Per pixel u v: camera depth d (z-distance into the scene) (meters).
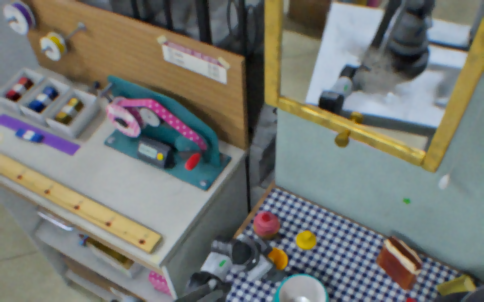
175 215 1.195
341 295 1.157
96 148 1.297
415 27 0.643
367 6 0.654
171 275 1.264
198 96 1.190
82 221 1.195
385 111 0.793
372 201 1.146
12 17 1.210
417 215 1.101
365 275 1.178
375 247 1.212
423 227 1.123
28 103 1.335
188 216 1.193
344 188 1.161
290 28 0.753
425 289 1.159
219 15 1.304
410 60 0.690
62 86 1.350
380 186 1.088
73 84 1.411
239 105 1.140
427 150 0.813
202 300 0.775
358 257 1.200
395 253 1.083
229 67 1.052
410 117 0.776
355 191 1.149
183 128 1.143
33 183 1.230
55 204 1.220
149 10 1.283
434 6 0.603
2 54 1.618
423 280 1.169
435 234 1.120
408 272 1.091
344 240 1.222
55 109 1.304
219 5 1.324
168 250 1.153
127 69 1.244
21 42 1.492
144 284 1.653
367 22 0.675
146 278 1.662
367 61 0.730
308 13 0.713
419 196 1.047
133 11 1.164
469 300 0.857
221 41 1.257
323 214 1.257
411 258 1.069
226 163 1.252
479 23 0.590
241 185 1.408
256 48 1.494
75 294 2.105
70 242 1.732
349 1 0.662
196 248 1.329
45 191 1.220
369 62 0.730
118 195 1.226
